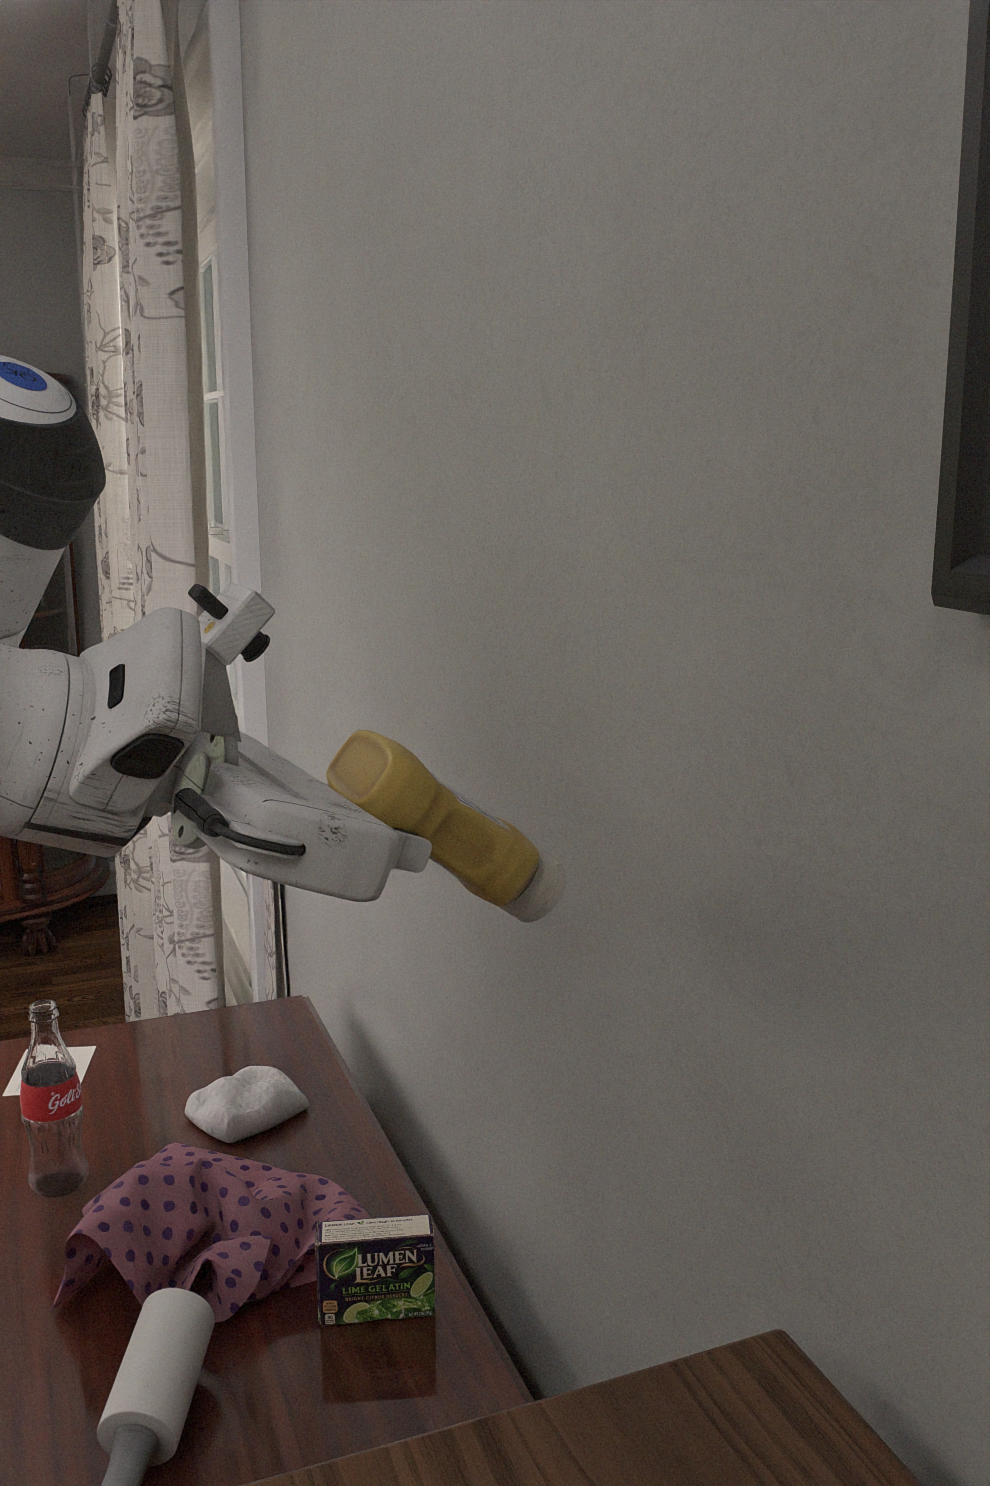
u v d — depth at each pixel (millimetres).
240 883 2485
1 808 526
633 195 666
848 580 522
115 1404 760
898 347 479
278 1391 839
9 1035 3345
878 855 518
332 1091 1241
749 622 596
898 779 502
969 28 394
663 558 670
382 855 551
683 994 690
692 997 681
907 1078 511
